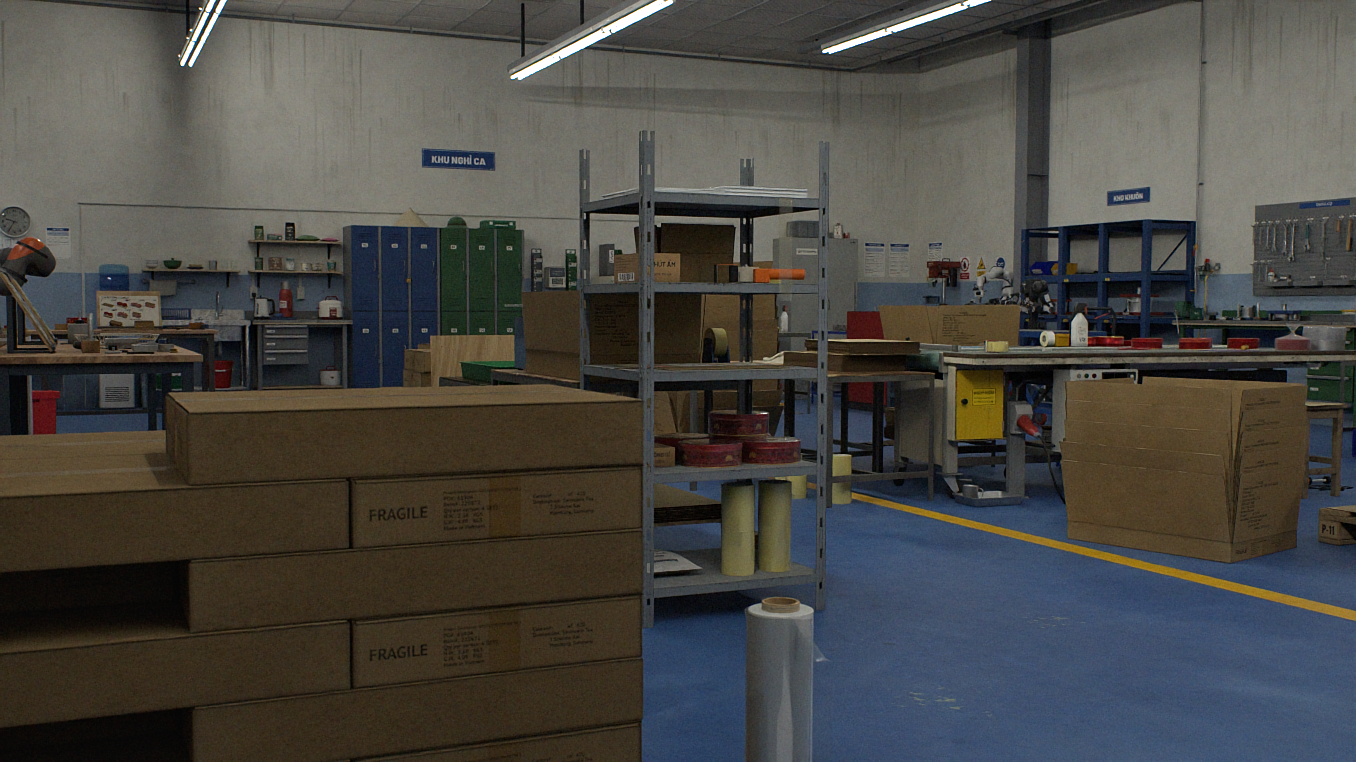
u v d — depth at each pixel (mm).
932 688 3447
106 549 1733
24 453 2166
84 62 12794
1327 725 3148
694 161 15465
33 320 5022
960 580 4821
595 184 14982
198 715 1789
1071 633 4036
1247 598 4533
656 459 4254
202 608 1786
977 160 15646
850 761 2889
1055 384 6822
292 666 1836
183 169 13205
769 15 13470
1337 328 7259
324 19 13671
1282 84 11717
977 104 15624
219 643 1795
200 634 1784
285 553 1829
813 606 4394
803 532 5849
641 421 2032
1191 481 5201
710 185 15564
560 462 1982
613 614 2030
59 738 1935
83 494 1719
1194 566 5096
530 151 14653
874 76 16398
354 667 1870
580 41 11395
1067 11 13548
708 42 14830
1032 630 4073
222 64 13304
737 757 2913
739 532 4275
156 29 13039
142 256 13091
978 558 5249
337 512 1852
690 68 15385
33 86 12625
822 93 16112
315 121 13700
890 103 16512
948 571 4987
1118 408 5465
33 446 2280
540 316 4983
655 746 2985
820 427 4304
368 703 1883
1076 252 14146
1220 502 5132
